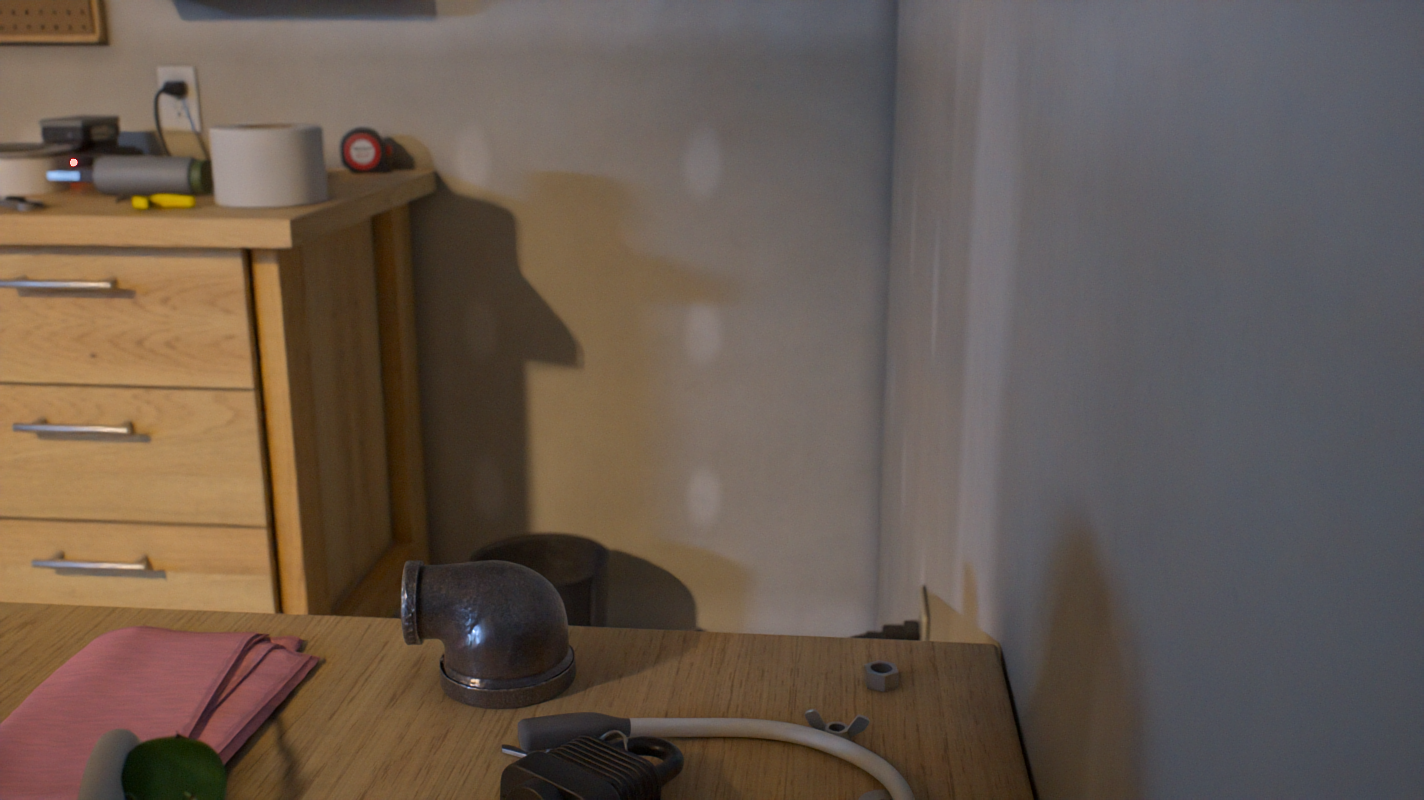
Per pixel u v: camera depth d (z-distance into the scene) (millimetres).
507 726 584
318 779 543
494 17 2311
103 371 1899
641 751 544
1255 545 268
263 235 1772
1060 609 495
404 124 2374
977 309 820
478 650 595
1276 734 252
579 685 620
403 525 2475
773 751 564
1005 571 655
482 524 2558
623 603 2571
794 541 2504
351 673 632
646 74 2311
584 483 2516
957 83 1008
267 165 1860
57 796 507
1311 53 243
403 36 2335
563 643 615
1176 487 331
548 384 2472
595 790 484
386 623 685
